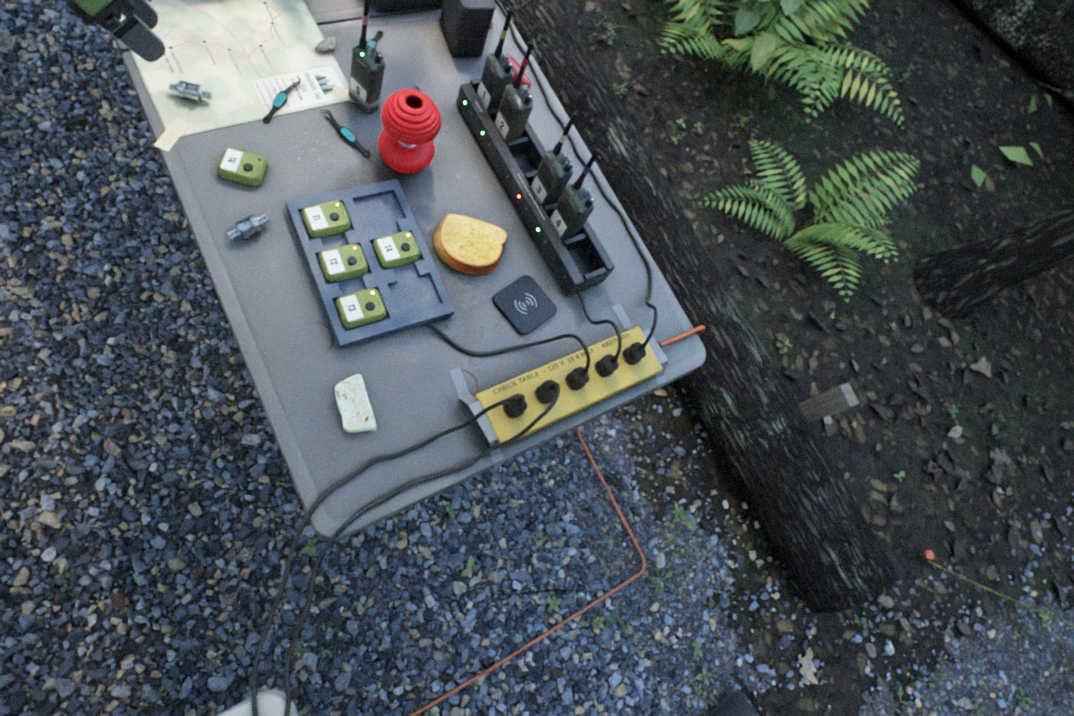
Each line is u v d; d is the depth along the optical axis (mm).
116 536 1439
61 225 1660
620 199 1906
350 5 1244
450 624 1575
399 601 1563
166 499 1496
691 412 2006
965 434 2298
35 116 1741
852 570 1663
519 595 1649
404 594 1565
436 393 1001
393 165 1087
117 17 844
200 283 1712
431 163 1160
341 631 1504
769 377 1788
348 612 1516
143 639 1387
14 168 1677
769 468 1735
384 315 994
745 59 2523
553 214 1122
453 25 1222
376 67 1066
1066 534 2263
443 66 1254
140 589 1417
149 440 1536
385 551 1587
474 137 1210
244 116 1084
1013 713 1930
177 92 1064
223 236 996
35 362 1528
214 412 1597
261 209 1031
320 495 896
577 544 1732
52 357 1537
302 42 1176
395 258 1031
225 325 1688
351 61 1086
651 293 1178
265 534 1533
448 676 1522
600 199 1242
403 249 1038
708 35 2589
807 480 1710
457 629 1577
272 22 1174
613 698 1614
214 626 1429
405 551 1611
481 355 1042
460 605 1589
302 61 1161
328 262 994
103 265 1651
